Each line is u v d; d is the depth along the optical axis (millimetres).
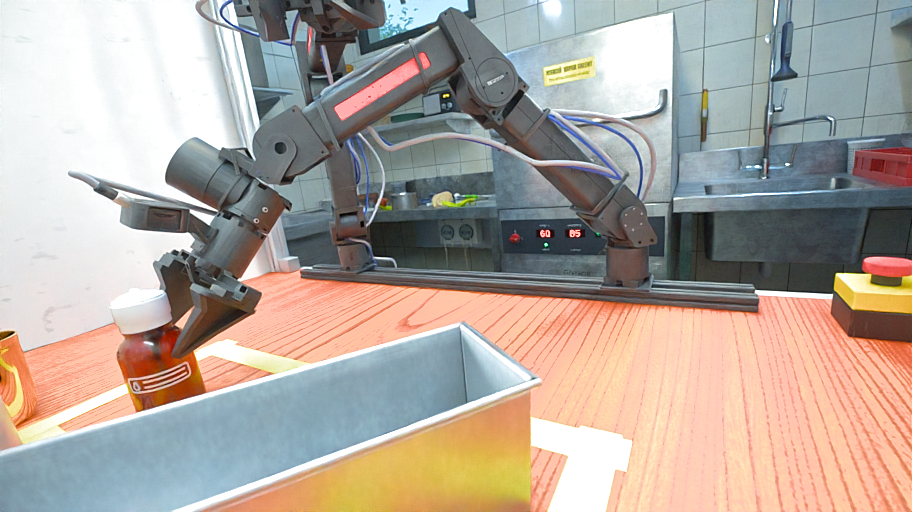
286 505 186
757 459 280
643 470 283
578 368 426
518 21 2250
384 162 3012
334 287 850
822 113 1717
